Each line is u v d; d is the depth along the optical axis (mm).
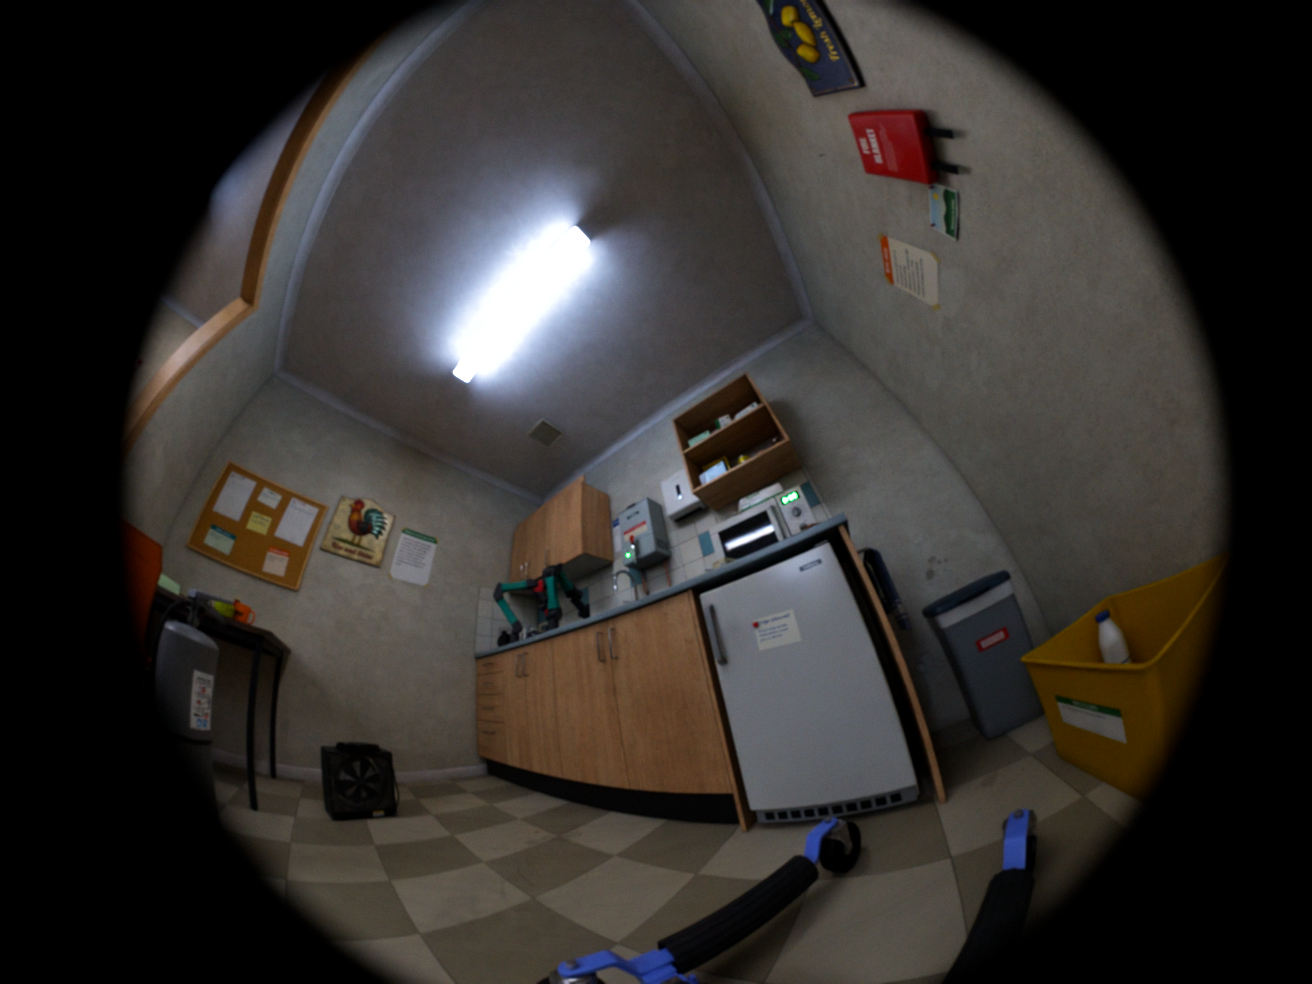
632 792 907
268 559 844
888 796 484
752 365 2133
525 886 380
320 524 1216
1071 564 493
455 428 2119
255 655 420
